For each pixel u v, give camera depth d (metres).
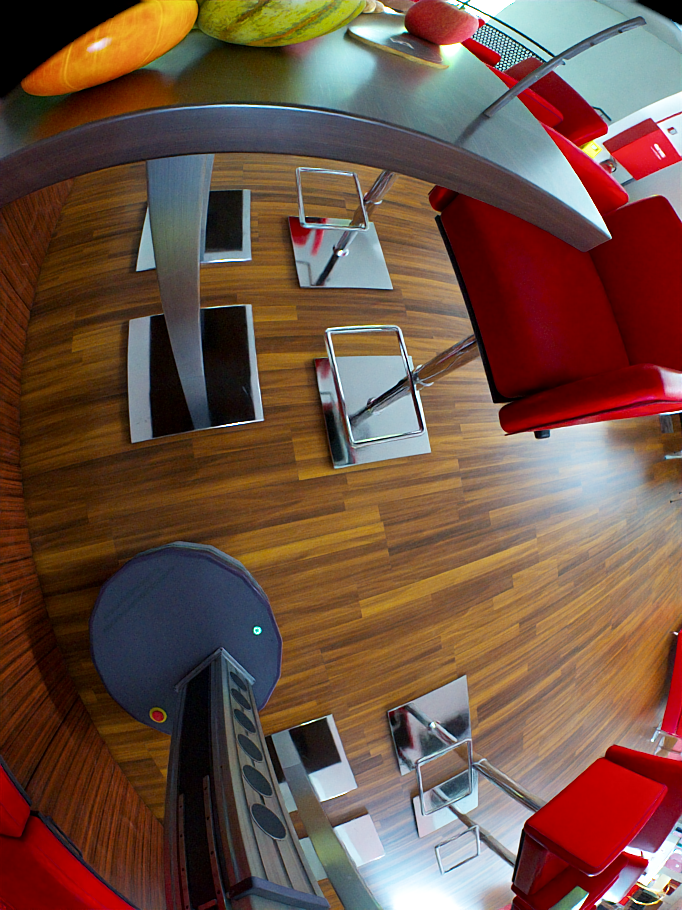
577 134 0.381
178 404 0.921
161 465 0.912
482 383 1.476
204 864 0.207
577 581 1.815
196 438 0.961
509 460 1.543
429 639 1.345
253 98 0.060
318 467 1.144
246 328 1.008
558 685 1.779
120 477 0.850
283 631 1.086
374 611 1.236
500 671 1.537
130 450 0.863
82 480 0.788
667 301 0.444
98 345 0.782
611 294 0.533
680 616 2.953
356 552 1.206
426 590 1.336
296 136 0.087
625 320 0.532
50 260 0.615
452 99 0.108
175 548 0.745
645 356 0.527
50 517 0.733
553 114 0.332
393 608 1.271
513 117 0.139
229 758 0.377
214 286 0.953
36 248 0.512
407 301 1.302
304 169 0.771
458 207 0.393
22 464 0.674
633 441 2.206
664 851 2.225
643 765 0.626
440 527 1.365
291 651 1.096
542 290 0.418
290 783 0.968
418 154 0.110
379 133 0.094
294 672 1.098
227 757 0.379
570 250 0.478
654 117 1.036
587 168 0.301
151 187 0.236
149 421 0.880
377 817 1.235
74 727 0.619
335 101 0.075
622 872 0.599
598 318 0.498
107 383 0.812
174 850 0.233
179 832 0.259
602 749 2.215
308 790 0.932
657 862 2.253
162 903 0.416
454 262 0.460
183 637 0.720
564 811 0.569
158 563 0.699
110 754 0.752
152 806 0.799
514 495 1.557
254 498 1.049
